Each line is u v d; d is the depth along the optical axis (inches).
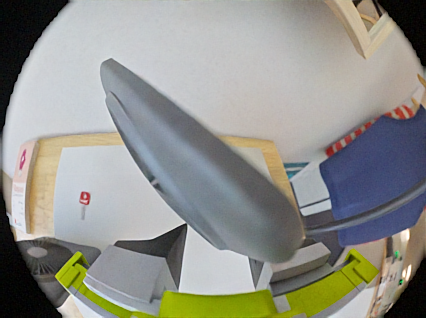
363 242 11.60
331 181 18.89
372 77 6.91
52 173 4.67
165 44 4.86
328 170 19.16
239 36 5.27
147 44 4.48
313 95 10.36
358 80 7.91
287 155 24.34
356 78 7.72
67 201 4.91
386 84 7.04
